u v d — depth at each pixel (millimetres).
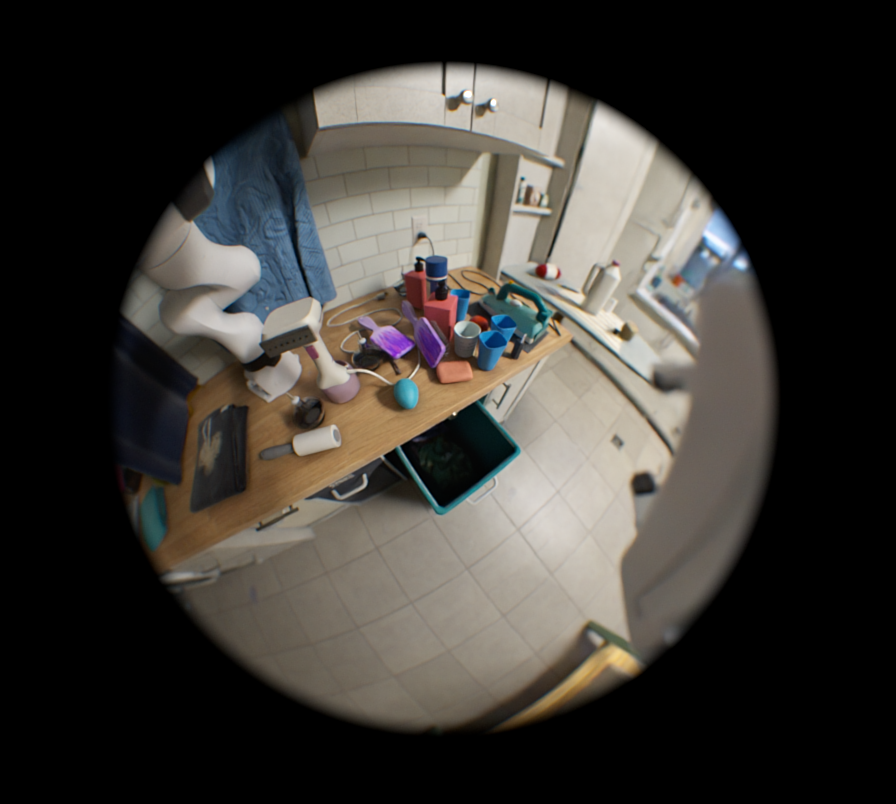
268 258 379
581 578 872
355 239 549
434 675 572
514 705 405
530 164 542
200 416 433
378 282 738
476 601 850
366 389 503
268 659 445
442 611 817
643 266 941
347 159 323
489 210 704
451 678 561
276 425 438
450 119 191
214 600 565
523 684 500
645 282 1057
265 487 354
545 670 543
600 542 985
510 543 1036
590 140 361
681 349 953
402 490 1204
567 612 759
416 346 586
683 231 706
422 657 644
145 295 186
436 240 717
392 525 1086
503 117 204
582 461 1304
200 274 160
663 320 998
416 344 583
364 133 199
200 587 574
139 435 176
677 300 1051
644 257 897
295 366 513
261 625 586
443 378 496
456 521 1112
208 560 382
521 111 195
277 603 710
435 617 796
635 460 1285
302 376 523
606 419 1494
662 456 1284
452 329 584
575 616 734
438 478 939
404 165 412
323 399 484
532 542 1031
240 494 335
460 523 1106
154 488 247
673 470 53
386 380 482
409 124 187
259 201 248
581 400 1592
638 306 1139
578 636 649
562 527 1069
